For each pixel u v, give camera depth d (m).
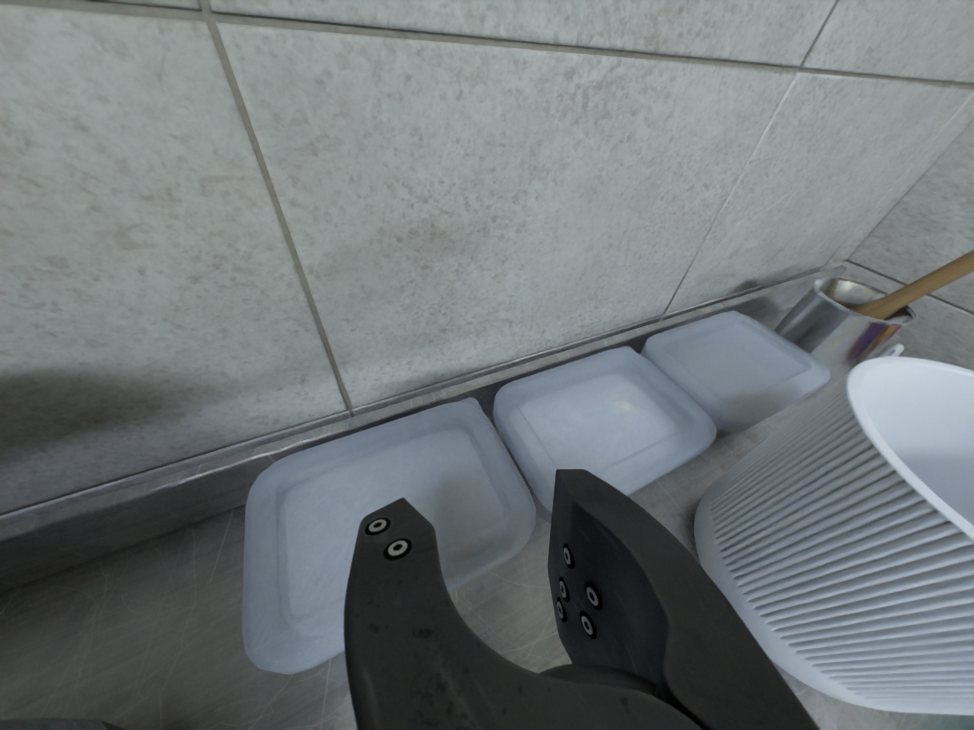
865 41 0.281
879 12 0.267
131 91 0.130
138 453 0.235
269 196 0.171
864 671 0.175
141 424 0.222
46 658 0.210
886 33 0.285
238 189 0.164
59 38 0.115
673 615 0.076
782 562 0.193
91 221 0.148
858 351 0.362
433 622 0.074
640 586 0.088
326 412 0.289
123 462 0.234
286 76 0.145
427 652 0.069
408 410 0.296
